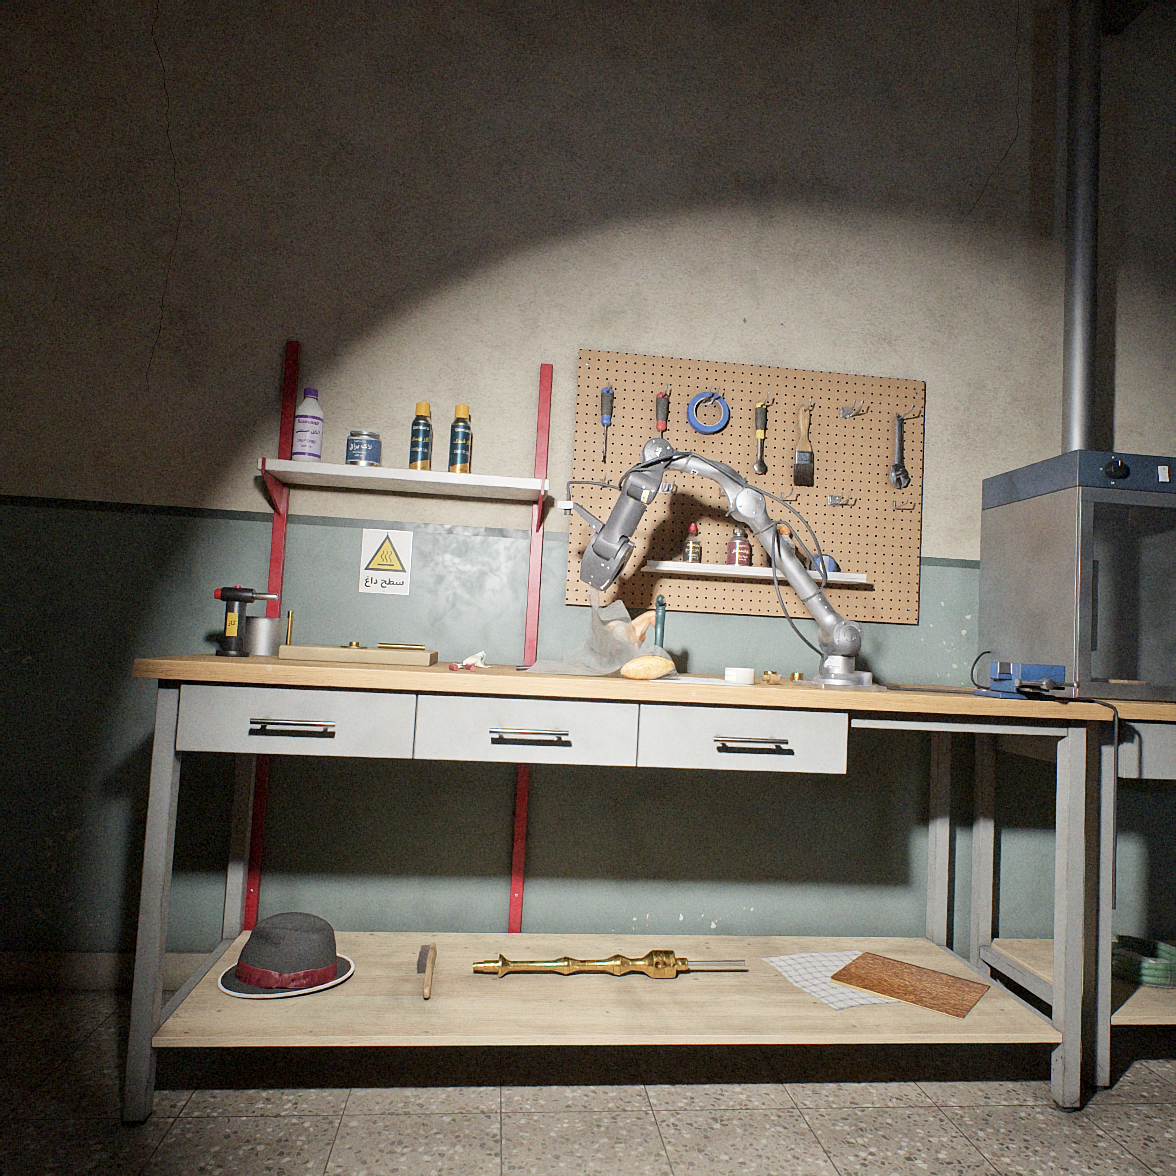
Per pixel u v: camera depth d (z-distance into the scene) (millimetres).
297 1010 1675
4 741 2092
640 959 1932
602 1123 1618
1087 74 2350
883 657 2382
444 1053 1855
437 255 2288
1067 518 2019
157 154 2213
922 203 2471
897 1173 1510
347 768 2189
